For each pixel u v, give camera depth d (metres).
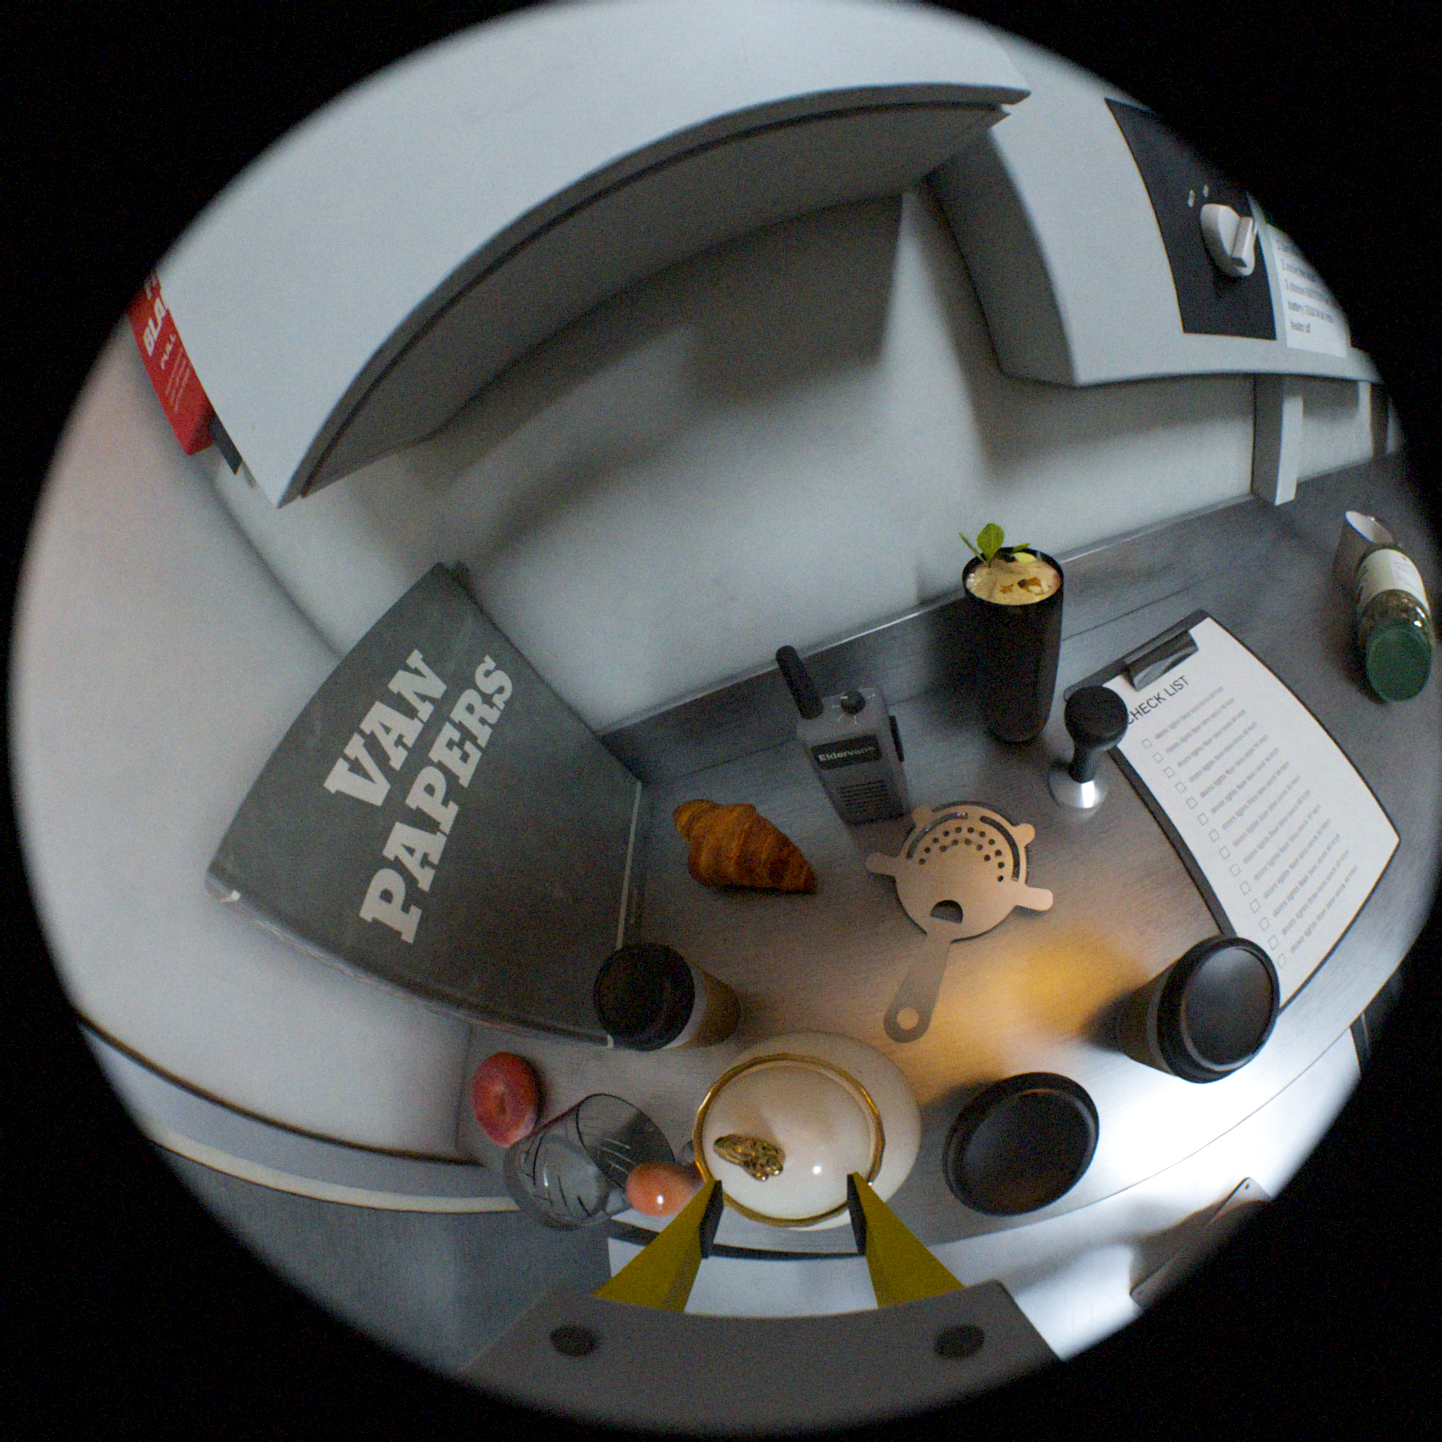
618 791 0.394
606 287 0.154
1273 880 0.109
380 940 0.143
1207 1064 0.051
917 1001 0.212
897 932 0.254
